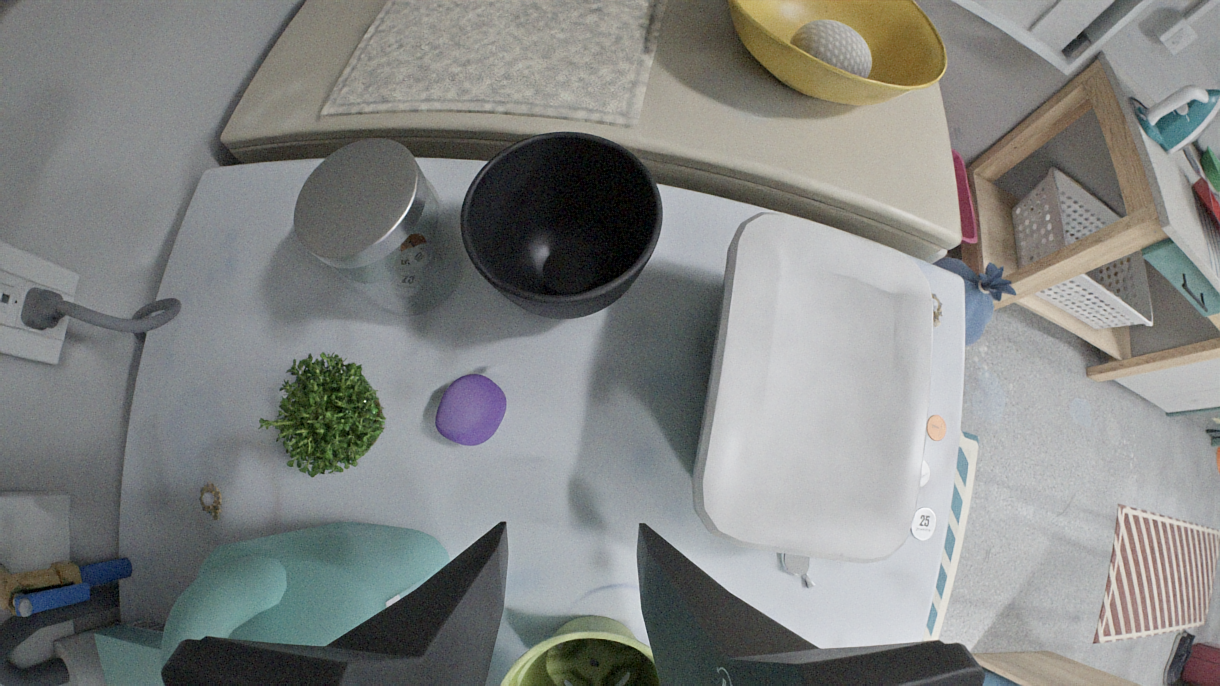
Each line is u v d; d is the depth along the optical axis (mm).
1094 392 1343
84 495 273
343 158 208
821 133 321
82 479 269
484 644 99
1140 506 1333
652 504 306
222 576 136
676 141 317
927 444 312
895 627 306
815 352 229
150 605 292
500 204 257
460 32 315
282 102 313
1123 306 904
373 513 301
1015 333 1339
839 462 227
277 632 158
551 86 313
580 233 302
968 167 1177
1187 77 321
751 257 226
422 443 304
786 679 52
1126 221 579
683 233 314
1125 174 549
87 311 181
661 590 100
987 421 1321
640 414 308
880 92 259
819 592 306
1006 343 1336
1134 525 1323
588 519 305
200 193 308
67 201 188
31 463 207
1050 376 1337
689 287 313
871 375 229
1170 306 942
